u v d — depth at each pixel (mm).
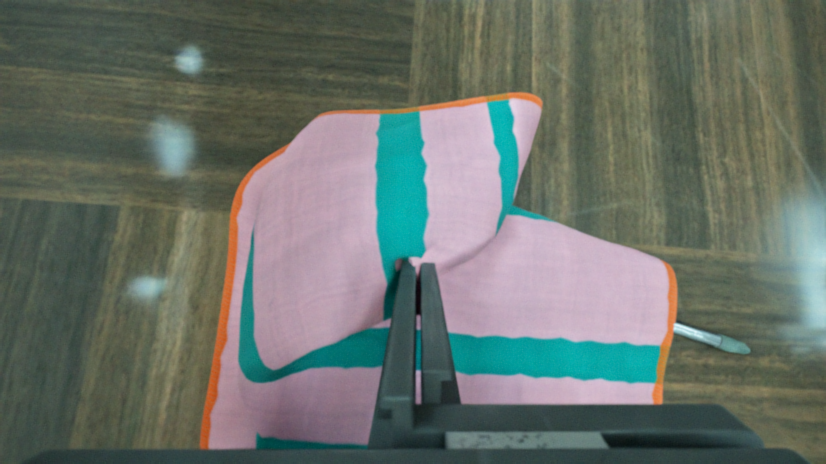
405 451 52
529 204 189
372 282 131
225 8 197
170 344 166
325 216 135
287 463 50
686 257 190
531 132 170
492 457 51
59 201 174
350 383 159
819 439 178
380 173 143
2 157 175
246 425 158
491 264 153
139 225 174
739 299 188
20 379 160
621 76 206
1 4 189
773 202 199
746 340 184
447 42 202
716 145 202
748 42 215
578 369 172
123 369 163
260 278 139
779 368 183
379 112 175
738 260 192
